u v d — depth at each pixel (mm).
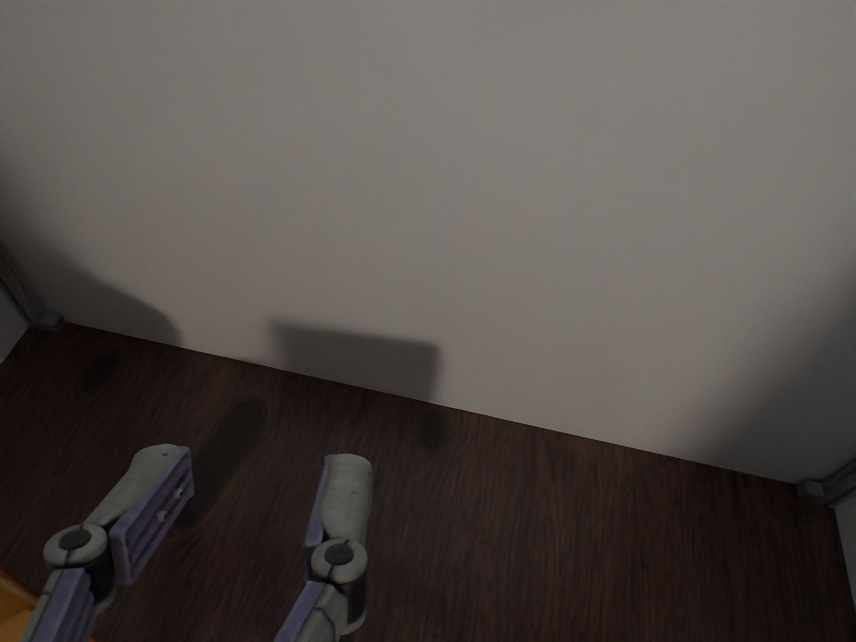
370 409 727
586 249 500
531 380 659
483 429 722
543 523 660
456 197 486
